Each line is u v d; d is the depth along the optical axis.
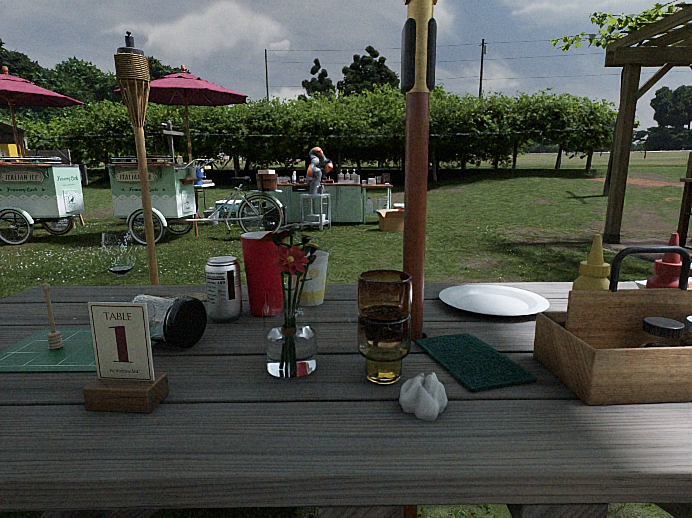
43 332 0.804
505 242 6.173
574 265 4.736
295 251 0.580
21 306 0.964
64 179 6.304
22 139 13.330
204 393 0.590
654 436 0.493
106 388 0.541
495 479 0.437
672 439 0.488
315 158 7.343
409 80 0.682
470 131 11.143
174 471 0.439
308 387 0.604
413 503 0.441
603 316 0.610
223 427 0.513
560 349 0.616
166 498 0.437
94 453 0.468
